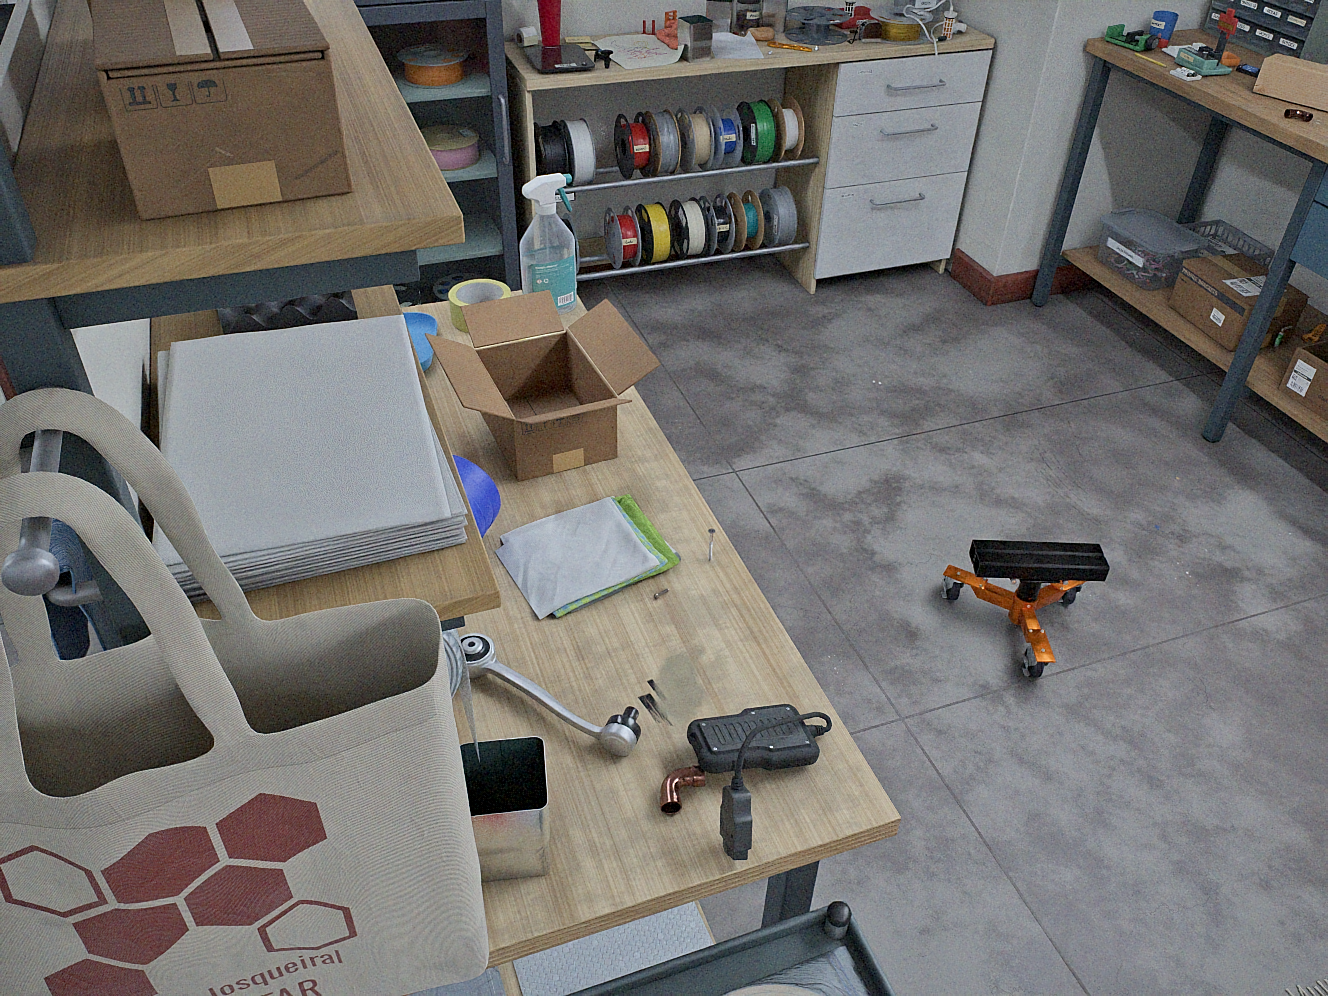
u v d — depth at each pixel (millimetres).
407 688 728
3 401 2841
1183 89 2976
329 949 729
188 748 713
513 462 1491
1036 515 2896
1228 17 2983
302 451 820
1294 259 2789
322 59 551
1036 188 3583
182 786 589
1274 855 2095
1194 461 3108
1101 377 3454
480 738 1149
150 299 566
